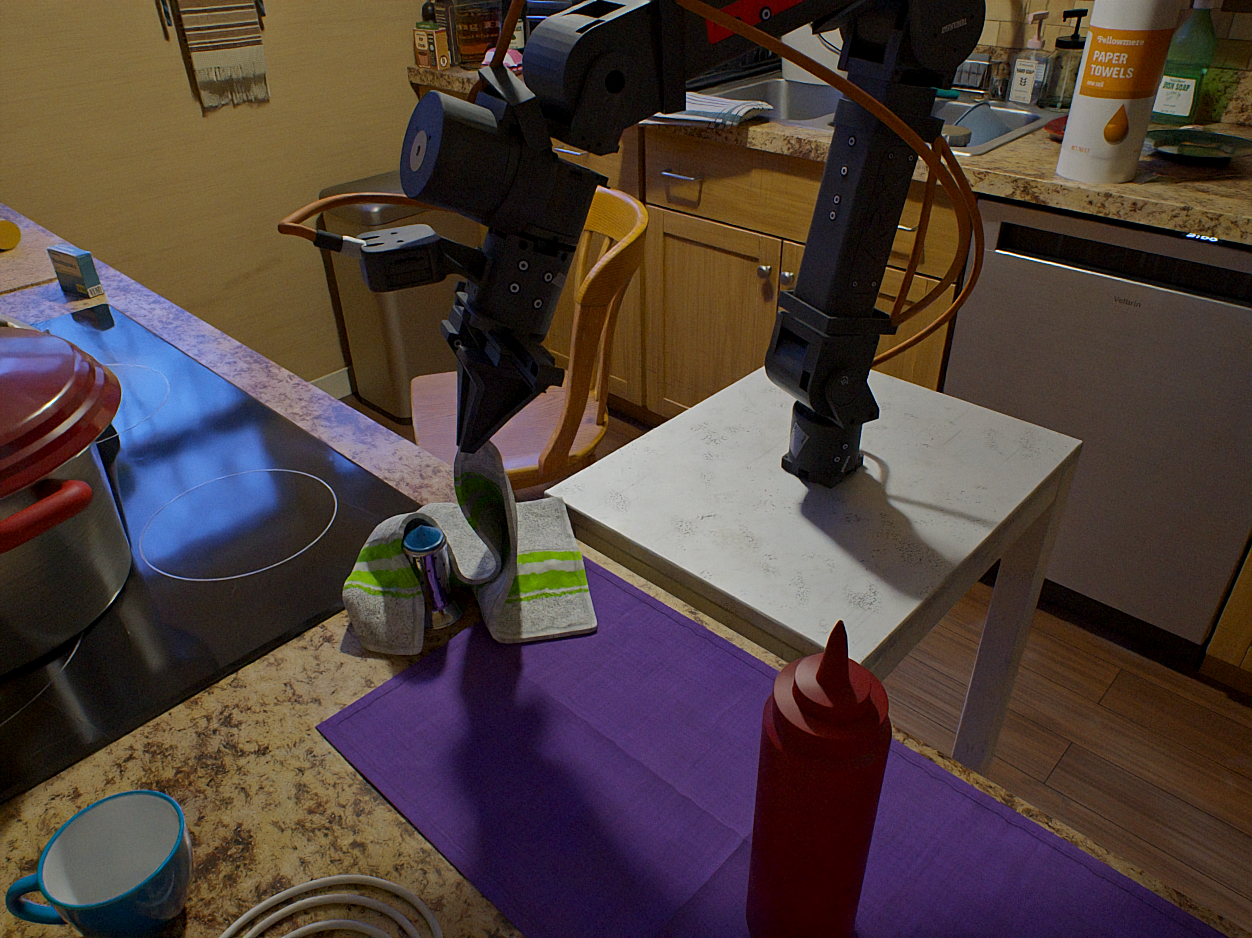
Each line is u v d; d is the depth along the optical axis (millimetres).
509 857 520
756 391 952
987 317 1798
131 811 498
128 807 497
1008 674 987
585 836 531
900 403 924
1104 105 1511
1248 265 1459
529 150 535
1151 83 1486
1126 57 1465
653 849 522
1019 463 827
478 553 713
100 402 647
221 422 939
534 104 526
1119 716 1773
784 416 908
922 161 1729
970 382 1880
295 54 2450
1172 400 1622
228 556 752
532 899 499
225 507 811
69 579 655
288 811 551
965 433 873
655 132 2180
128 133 2228
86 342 1111
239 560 748
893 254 1877
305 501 816
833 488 801
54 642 658
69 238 2217
